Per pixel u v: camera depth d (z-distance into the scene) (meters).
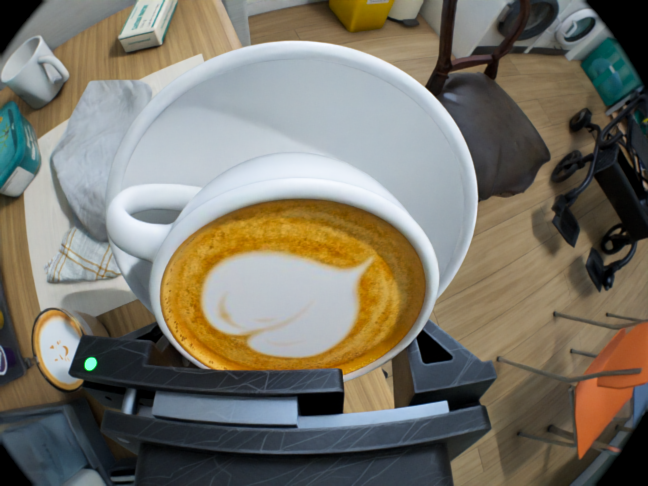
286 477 0.065
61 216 0.310
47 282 0.296
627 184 0.914
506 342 1.243
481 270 1.282
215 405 0.079
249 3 1.322
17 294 0.289
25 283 0.293
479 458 1.150
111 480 0.229
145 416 0.080
